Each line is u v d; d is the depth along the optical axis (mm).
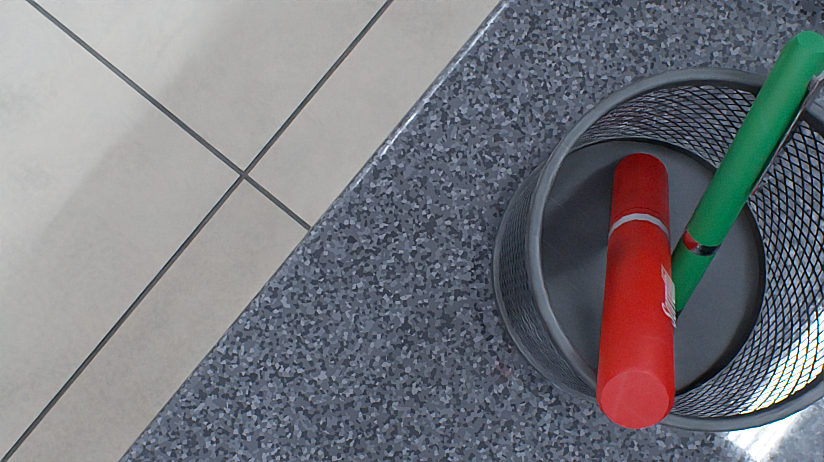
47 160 1301
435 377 371
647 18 382
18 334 1284
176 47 1314
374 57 1315
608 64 380
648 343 260
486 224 375
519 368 371
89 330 1285
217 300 1290
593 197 373
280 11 1319
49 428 1275
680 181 374
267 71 1313
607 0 382
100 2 1317
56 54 1311
